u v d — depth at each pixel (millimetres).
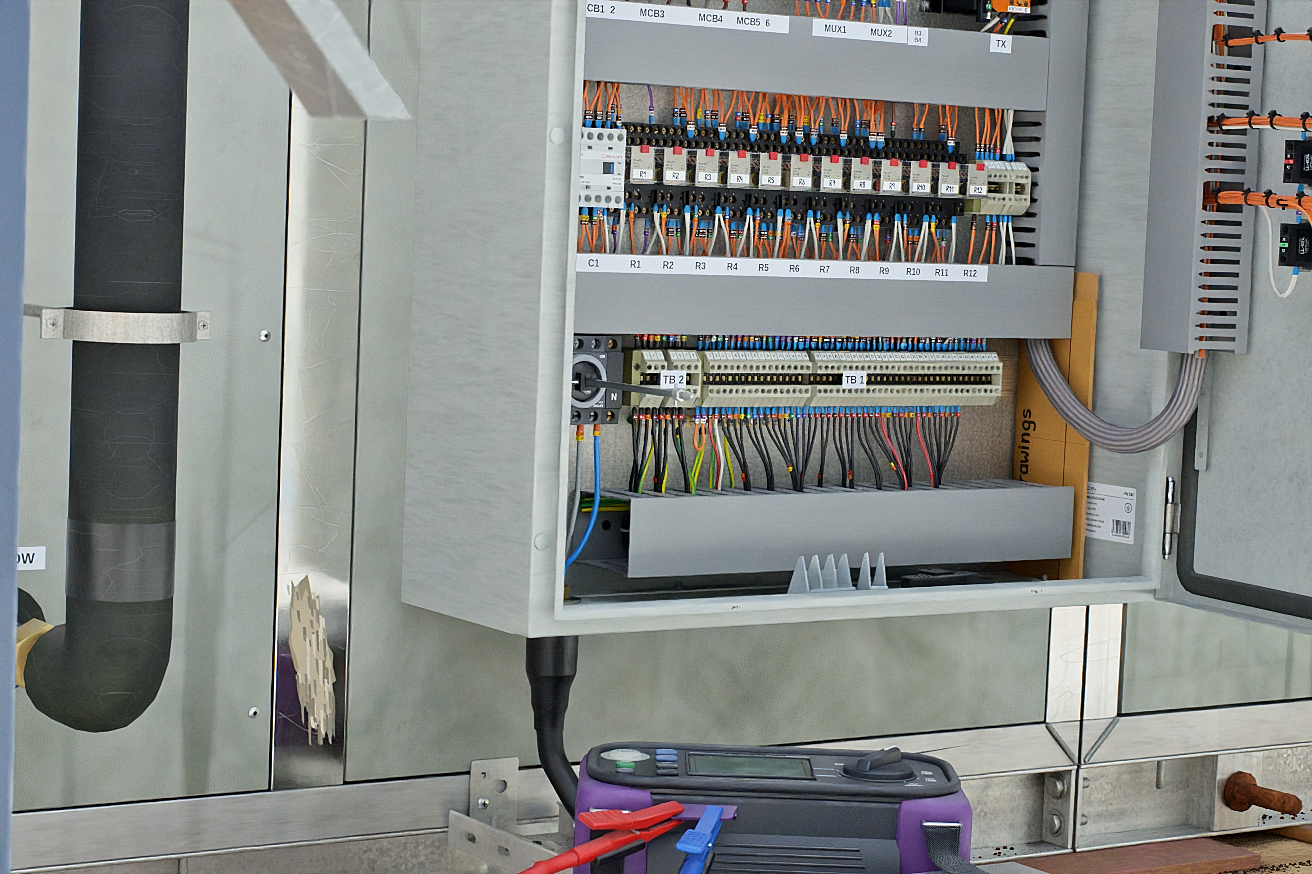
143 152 1740
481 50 2046
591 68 2108
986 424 2429
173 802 2067
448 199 2088
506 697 2215
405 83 2118
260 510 2084
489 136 2038
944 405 2402
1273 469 2225
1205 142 2200
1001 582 2402
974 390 2357
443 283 2096
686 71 2155
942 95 2293
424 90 2116
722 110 2221
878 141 2307
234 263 2055
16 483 658
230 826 2094
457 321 2079
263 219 2064
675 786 1866
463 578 2076
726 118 2222
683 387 2193
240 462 2072
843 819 1872
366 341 2120
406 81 2118
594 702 2261
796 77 2212
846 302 2258
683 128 2205
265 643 2096
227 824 2092
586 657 2253
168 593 1783
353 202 2103
